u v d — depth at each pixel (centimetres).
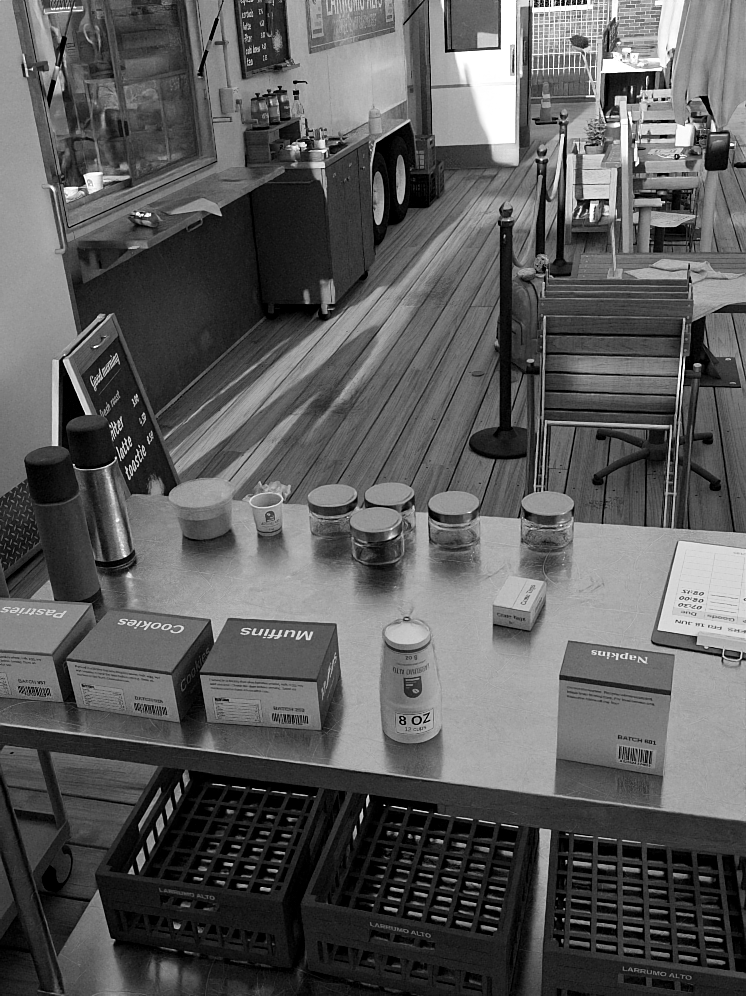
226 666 134.8
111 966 177.3
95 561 177.0
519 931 174.9
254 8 554.6
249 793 211.1
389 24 845.2
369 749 131.2
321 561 174.9
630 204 499.7
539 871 190.3
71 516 159.1
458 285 648.0
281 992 170.7
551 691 139.5
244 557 177.7
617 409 296.0
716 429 423.0
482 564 170.7
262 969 174.9
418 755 129.6
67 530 159.5
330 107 703.8
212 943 176.3
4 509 338.3
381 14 818.2
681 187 550.0
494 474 397.6
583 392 302.6
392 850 197.1
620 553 171.2
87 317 407.0
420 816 202.5
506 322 395.6
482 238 756.0
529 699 138.3
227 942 177.9
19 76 325.5
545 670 143.8
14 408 338.5
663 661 122.8
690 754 126.8
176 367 489.8
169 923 175.6
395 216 804.5
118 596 168.6
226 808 208.3
